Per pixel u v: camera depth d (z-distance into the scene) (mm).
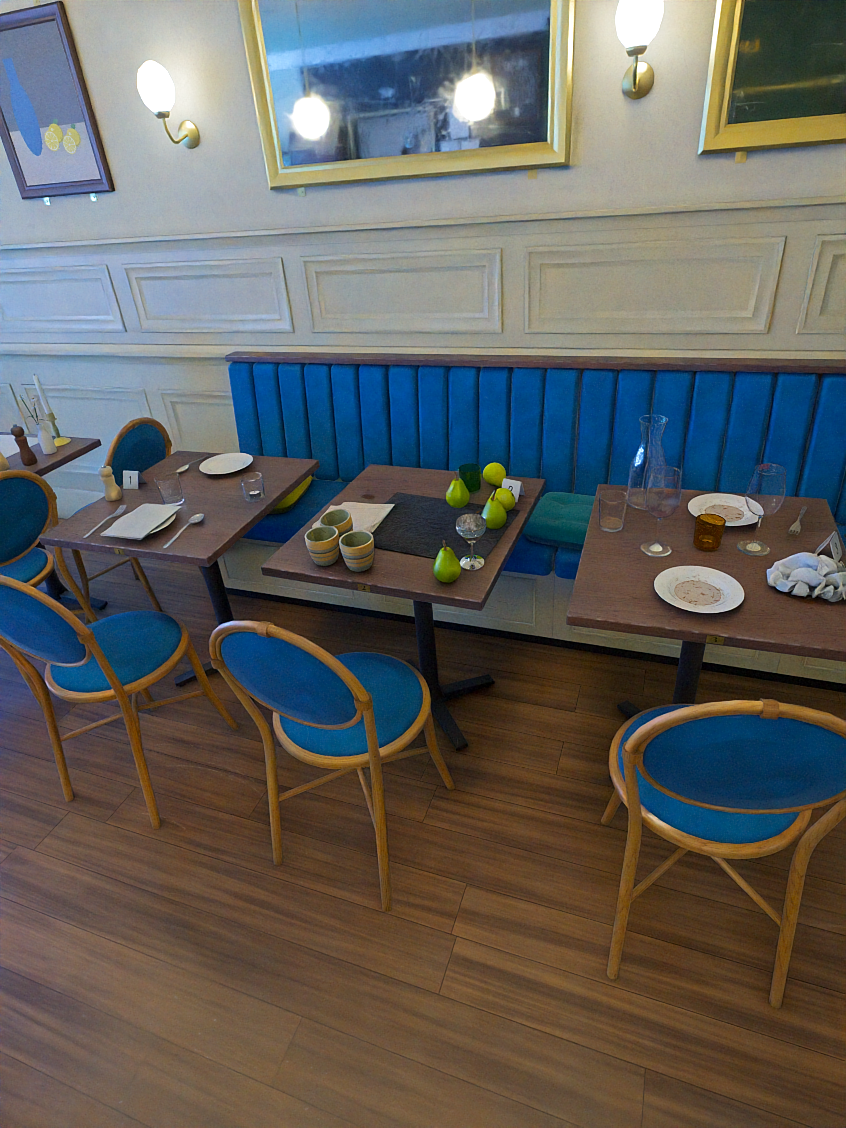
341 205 2412
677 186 2034
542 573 2262
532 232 2230
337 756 1544
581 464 2450
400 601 2632
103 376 3218
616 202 2111
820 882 1665
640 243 2135
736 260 2077
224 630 1368
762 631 1377
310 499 2729
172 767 2161
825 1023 1404
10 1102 1398
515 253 2287
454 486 1918
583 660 2449
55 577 3022
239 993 1548
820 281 2026
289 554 1809
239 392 2851
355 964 1584
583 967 1538
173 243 2707
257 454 2945
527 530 2272
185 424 3203
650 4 1705
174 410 3175
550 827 1860
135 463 2547
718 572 1541
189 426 3201
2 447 2770
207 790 2069
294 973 1577
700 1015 1435
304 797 2016
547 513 2319
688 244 2091
